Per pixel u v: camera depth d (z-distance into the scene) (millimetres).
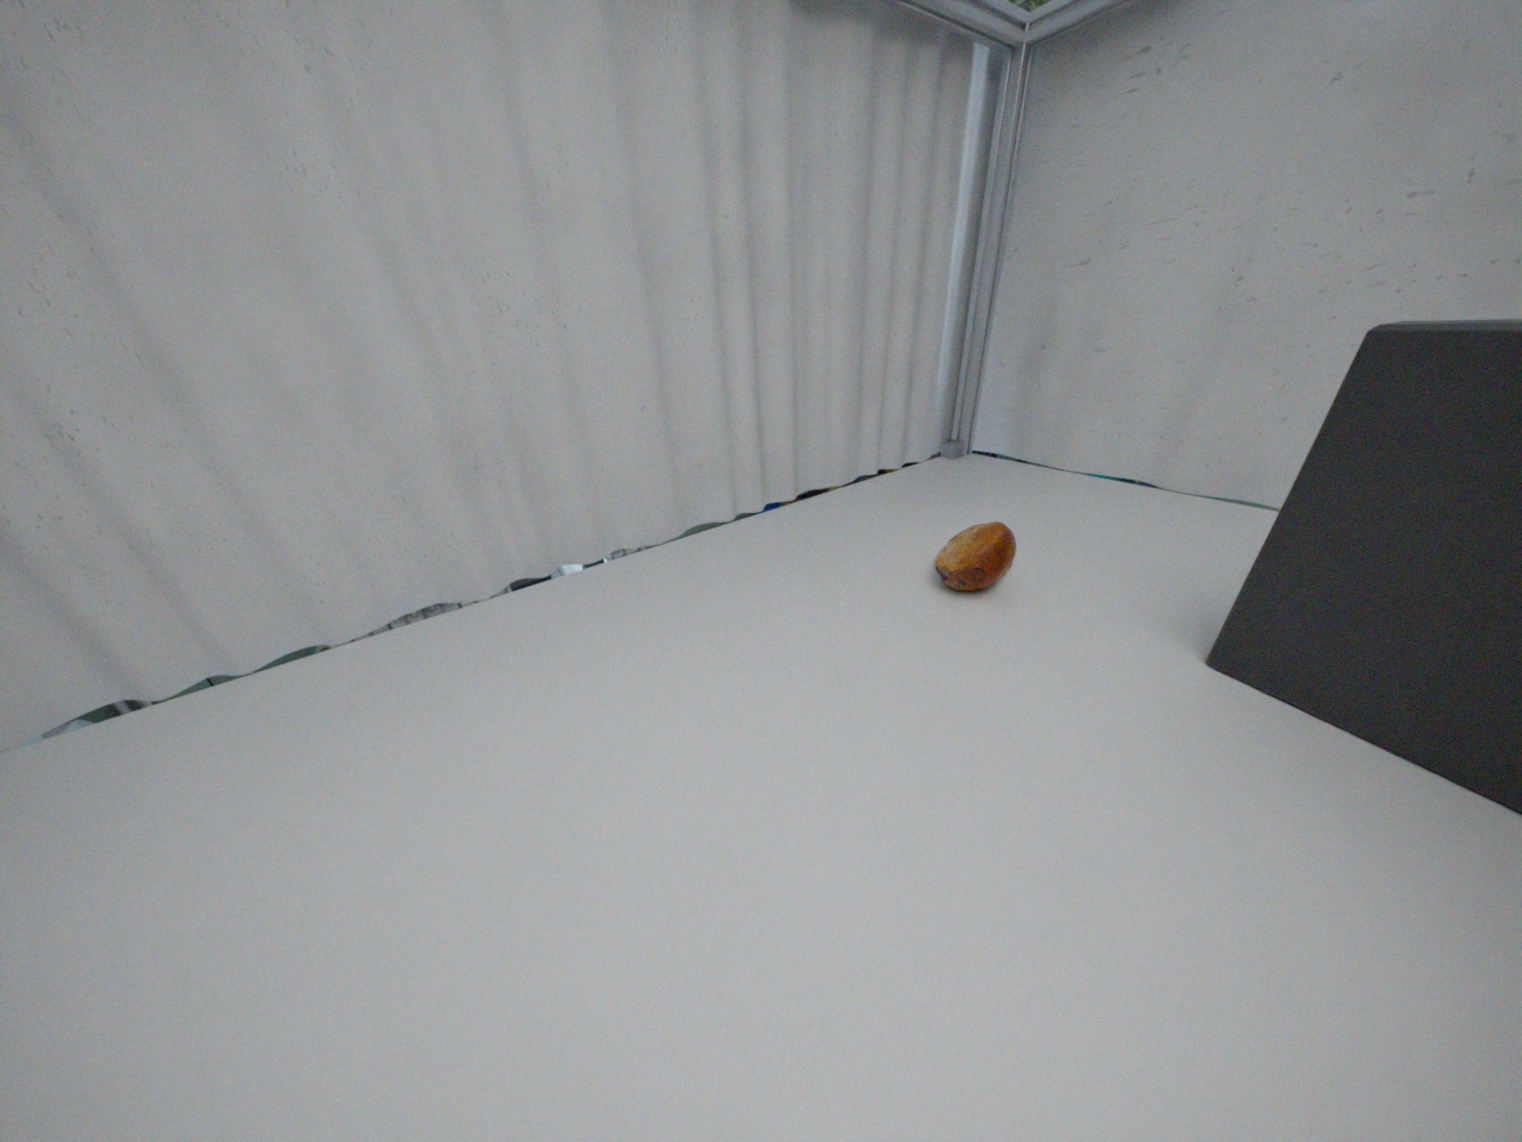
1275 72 662
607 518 758
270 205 450
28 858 354
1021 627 538
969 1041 237
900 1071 229
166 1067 245
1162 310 829
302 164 441
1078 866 307
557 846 339
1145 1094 218
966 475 1035
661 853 330
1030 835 327
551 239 584
